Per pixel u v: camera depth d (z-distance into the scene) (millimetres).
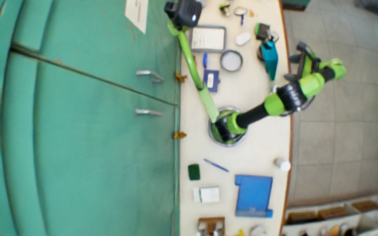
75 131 288
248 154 929
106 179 372
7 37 137
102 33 347
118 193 415
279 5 916
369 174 1527
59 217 230
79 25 277
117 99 422
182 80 977
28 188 177
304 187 1680
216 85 951
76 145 289
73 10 255
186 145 982
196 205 964
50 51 224
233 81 951
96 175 339
